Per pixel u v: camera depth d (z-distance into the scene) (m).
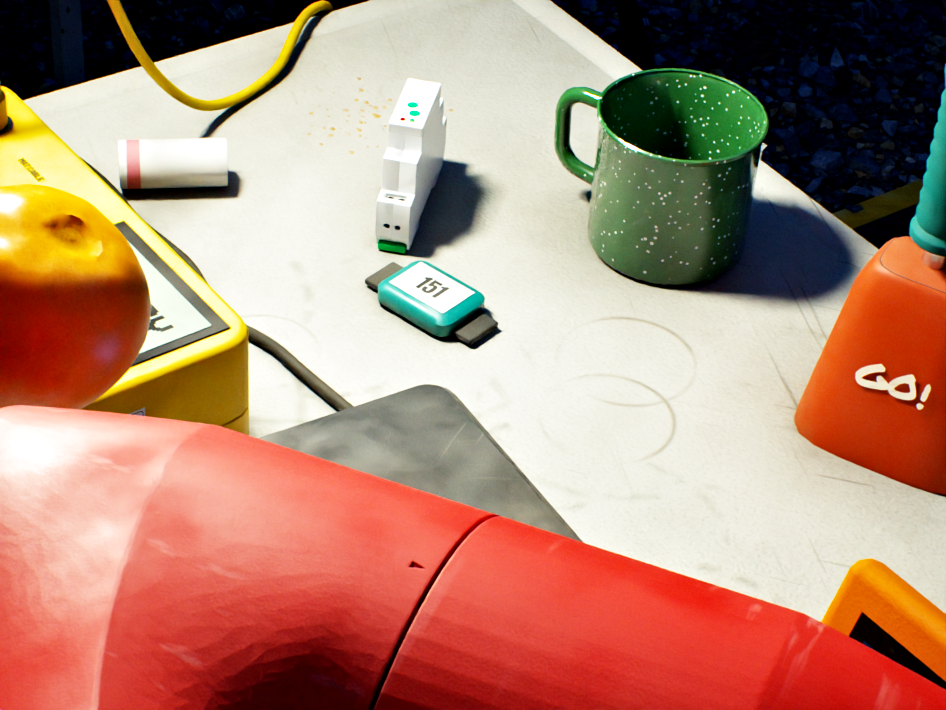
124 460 0.435
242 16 2.786
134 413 0.948
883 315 0.997
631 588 0.418
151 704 0.385
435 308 1.093
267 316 1.101
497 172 1.213
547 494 1.011
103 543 0.415
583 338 1.102
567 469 1.025
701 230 1.117
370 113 1.251
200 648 0.397
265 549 0.416
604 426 1.050
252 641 0.400
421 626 0.404
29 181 1.050
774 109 2.675
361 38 1.315
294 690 0.397
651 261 1.129
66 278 0.617
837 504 1.017
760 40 2.794
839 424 1.034
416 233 1.164
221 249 1.143
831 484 1.027
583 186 1.207
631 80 1.148
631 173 1.105
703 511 1.008
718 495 1.017
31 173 1.055
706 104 1.160
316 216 1.170
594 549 0.436
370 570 0.413
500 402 1.060
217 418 0.983
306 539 0.419
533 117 1.258
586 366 1.085
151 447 0.440
